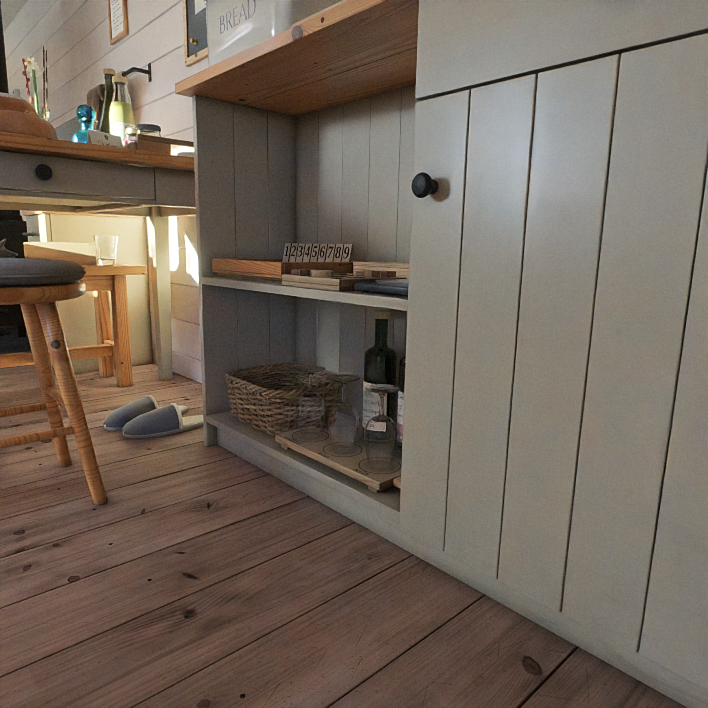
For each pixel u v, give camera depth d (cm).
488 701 64.2
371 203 128.9
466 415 76.5
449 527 81.3
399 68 105.4
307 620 77.7
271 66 105.7
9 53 368.3
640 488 59.9
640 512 60.2
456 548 80.8
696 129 52.0
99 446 142.4
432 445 81.9
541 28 62.0
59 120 303.2
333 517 107.6
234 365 145.4
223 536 99.7
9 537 97.7
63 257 189.6
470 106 70.1
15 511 107.1
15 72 362.9
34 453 136.8
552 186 63.3
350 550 96.0
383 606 81.2
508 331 69.9
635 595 61.7
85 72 264.1
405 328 125.6
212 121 130.4
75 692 64.2
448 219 74.8
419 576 88.8
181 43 190.2
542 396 67.4
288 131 145.2
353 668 69.0
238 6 111.7
